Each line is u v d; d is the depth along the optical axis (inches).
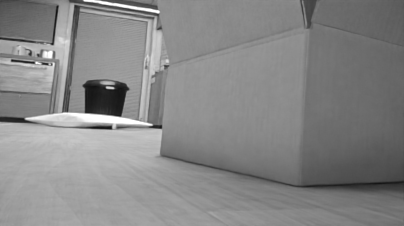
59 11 184.01
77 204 8.10
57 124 98.03
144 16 199.65
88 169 14.09
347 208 9.09
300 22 12.81
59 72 182.33
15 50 168.08
